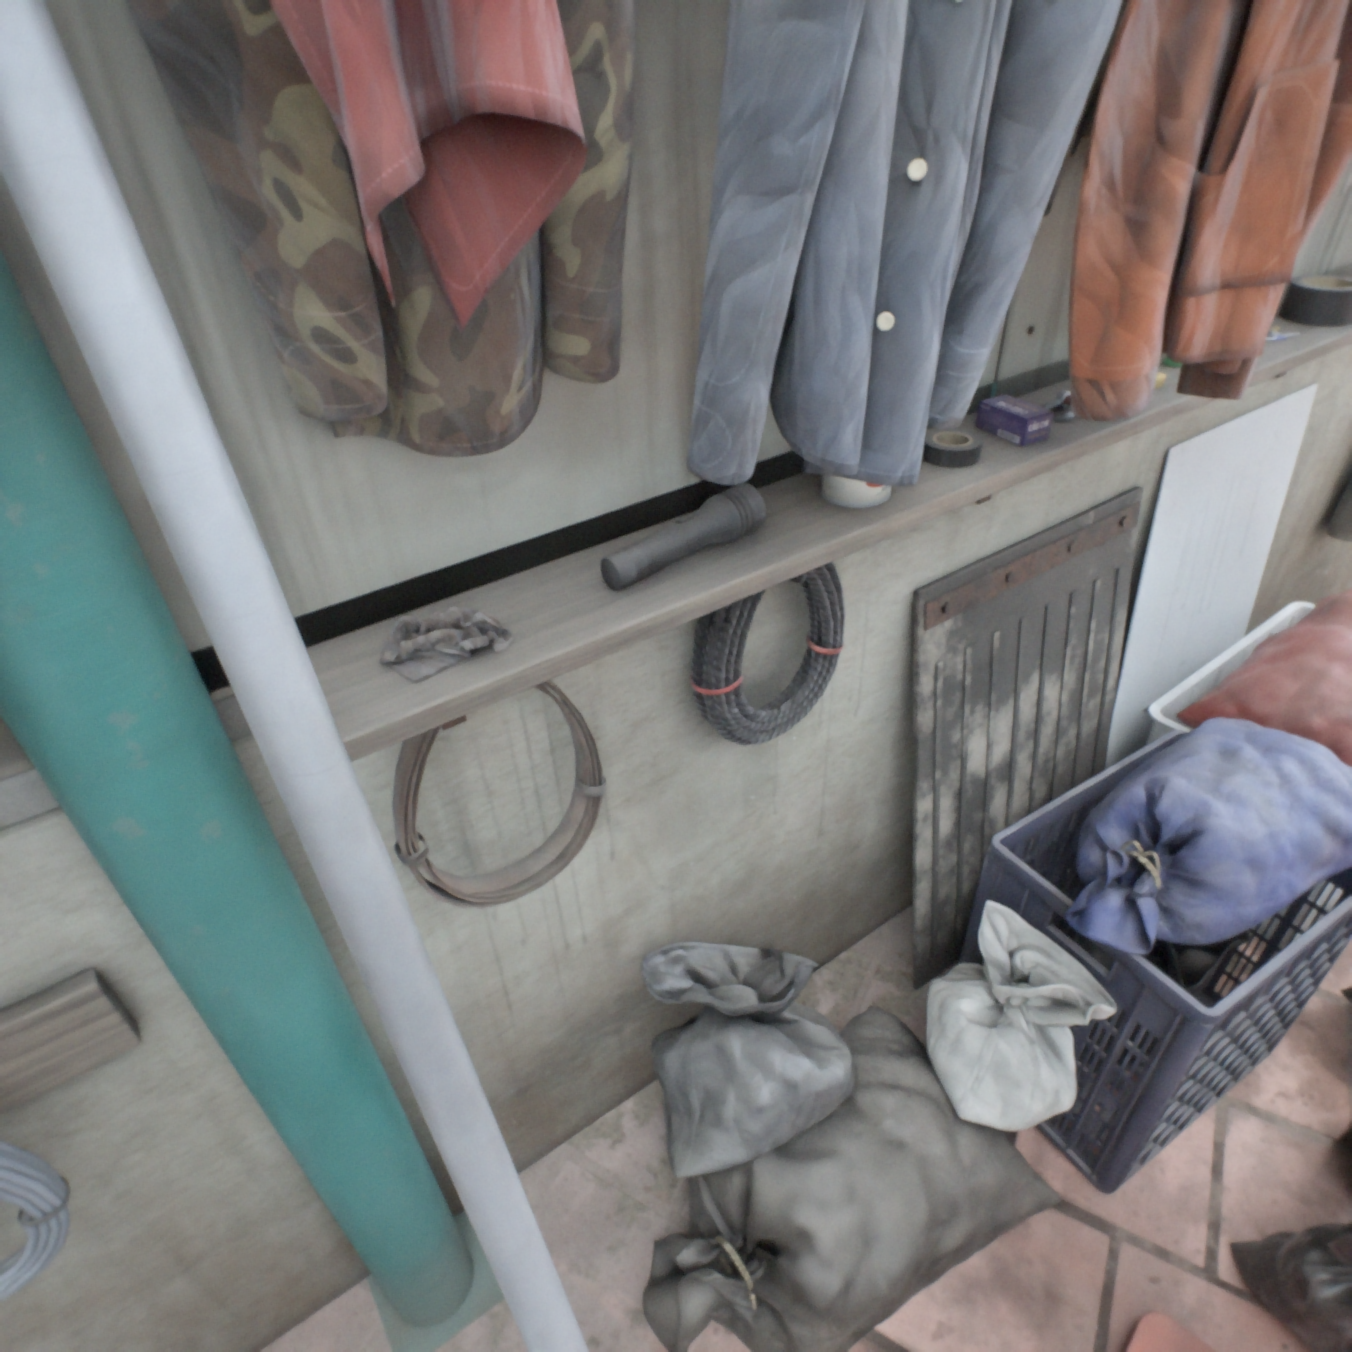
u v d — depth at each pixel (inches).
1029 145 21.91
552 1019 45.00
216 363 22.21
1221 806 39.65
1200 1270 45.52
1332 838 40.76
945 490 33.93
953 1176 43.92
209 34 16.43
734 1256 42.35
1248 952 60.40
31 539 17.97
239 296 21.79
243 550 14.01
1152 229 28.23
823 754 47.60
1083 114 30.58
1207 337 30.93
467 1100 18.73
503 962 40.44
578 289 23.55
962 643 48.07
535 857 35.77
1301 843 40.10
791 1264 40.14
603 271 23.31
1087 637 55.31
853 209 19.60
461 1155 18.99
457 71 13.72
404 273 21.43
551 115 14.13
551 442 28.81
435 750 32.16
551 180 15.75
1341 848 41.16
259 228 18.99
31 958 27.04
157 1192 34.92
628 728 37.59
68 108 11.73
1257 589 69.36
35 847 25.45
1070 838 51.26
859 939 62.30
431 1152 44.56
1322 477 70.52
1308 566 79.35
